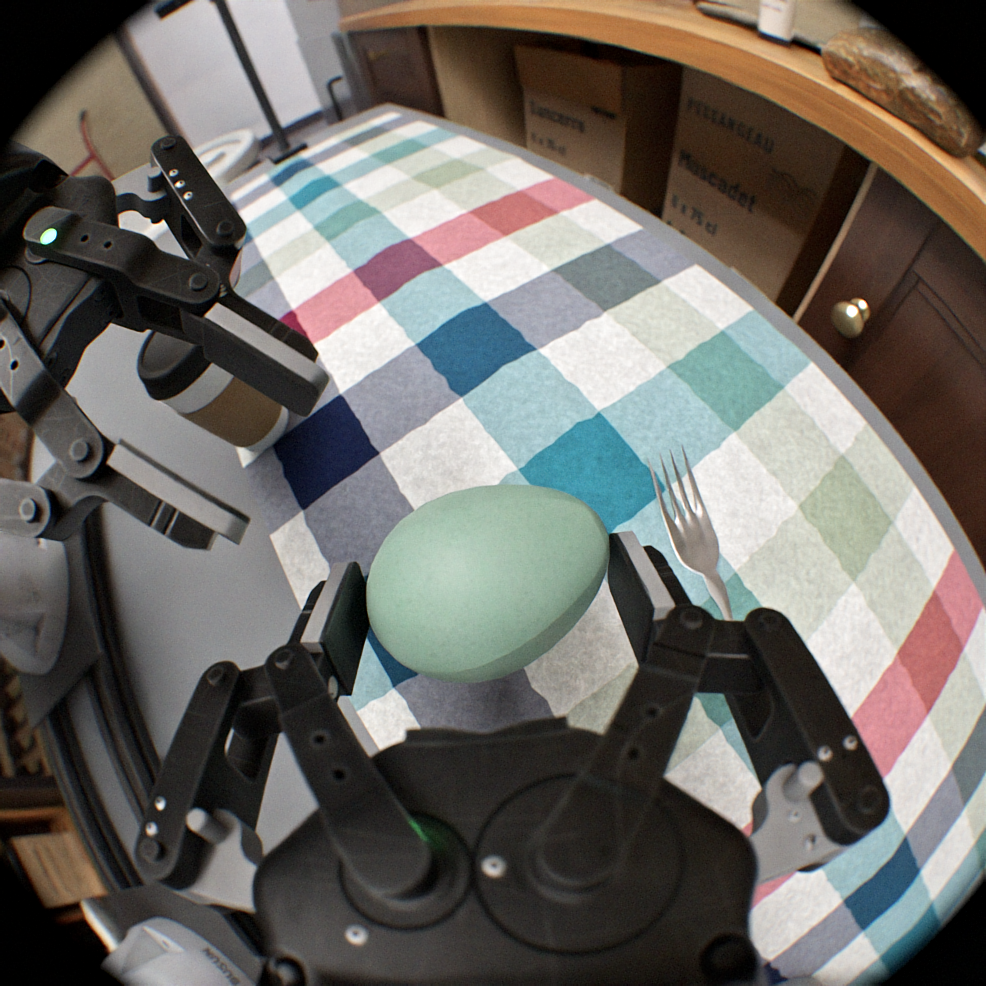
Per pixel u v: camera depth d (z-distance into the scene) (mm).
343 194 382
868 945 96
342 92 819
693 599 211
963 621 174
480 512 114
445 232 332
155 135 1008
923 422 252
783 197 350
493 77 575
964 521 239
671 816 52
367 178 394
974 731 141
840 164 254
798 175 309
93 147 804
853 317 243
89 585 221
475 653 108
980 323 148
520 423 254
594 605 217
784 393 245
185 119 1559
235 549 252
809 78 132
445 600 105
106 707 191
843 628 193
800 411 240
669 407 250
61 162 720
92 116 663
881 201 172
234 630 234
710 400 249
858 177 280
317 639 97
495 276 304
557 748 67
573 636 213
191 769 60
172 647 233
